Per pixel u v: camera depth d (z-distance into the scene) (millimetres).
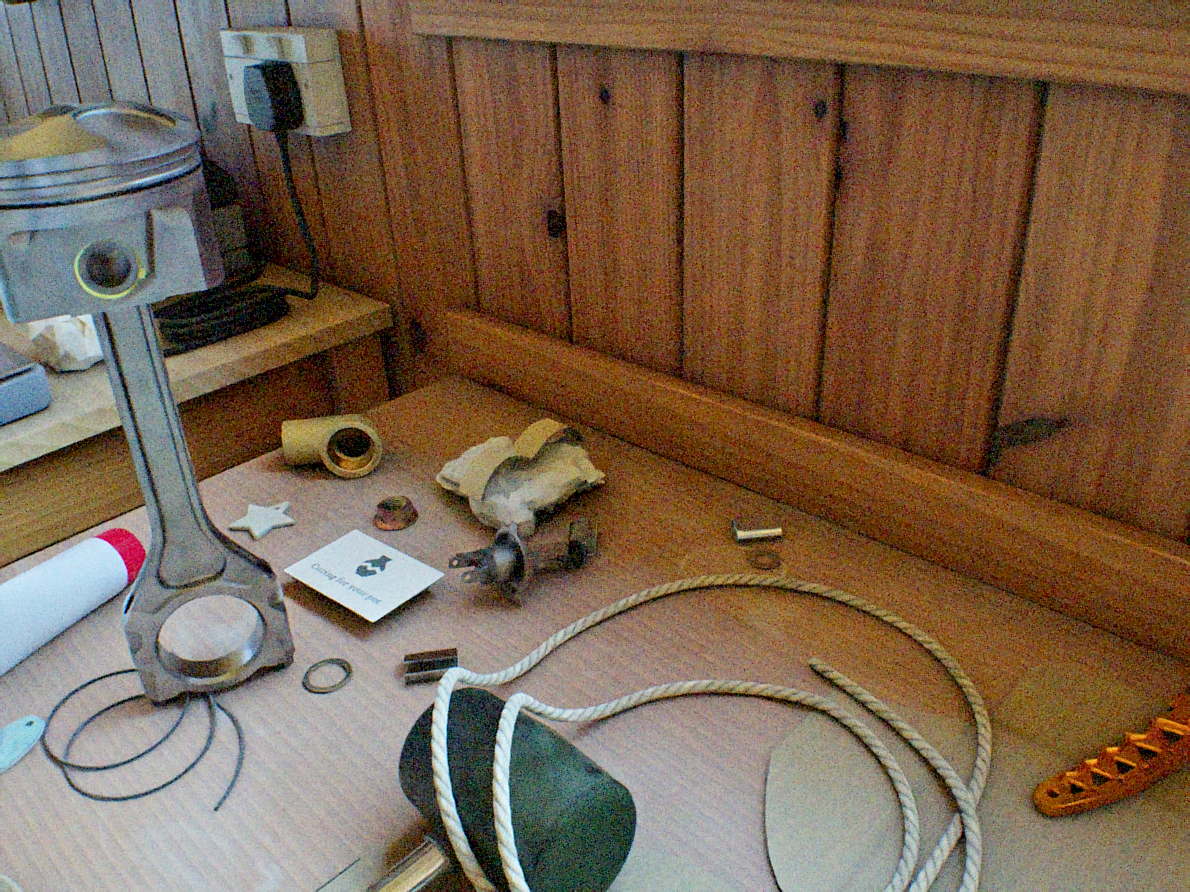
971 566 585
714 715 499
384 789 466
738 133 607
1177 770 446
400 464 744
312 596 603
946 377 571
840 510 638
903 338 581
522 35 684
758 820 441
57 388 801
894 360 590
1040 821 427
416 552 639
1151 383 492
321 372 938
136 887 421
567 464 671
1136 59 430
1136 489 517
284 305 922
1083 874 401
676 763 472
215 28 986
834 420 637
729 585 593
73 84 1291
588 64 669
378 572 600
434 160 822
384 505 673
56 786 474
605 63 659
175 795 468
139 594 487
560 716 474
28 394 746
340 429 716
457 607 586
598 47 658
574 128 700
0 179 363
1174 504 506
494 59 729
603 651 545
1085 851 411
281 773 478
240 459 902
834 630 553
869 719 488
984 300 538
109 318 434
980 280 535
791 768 463
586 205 720
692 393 693
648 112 649
